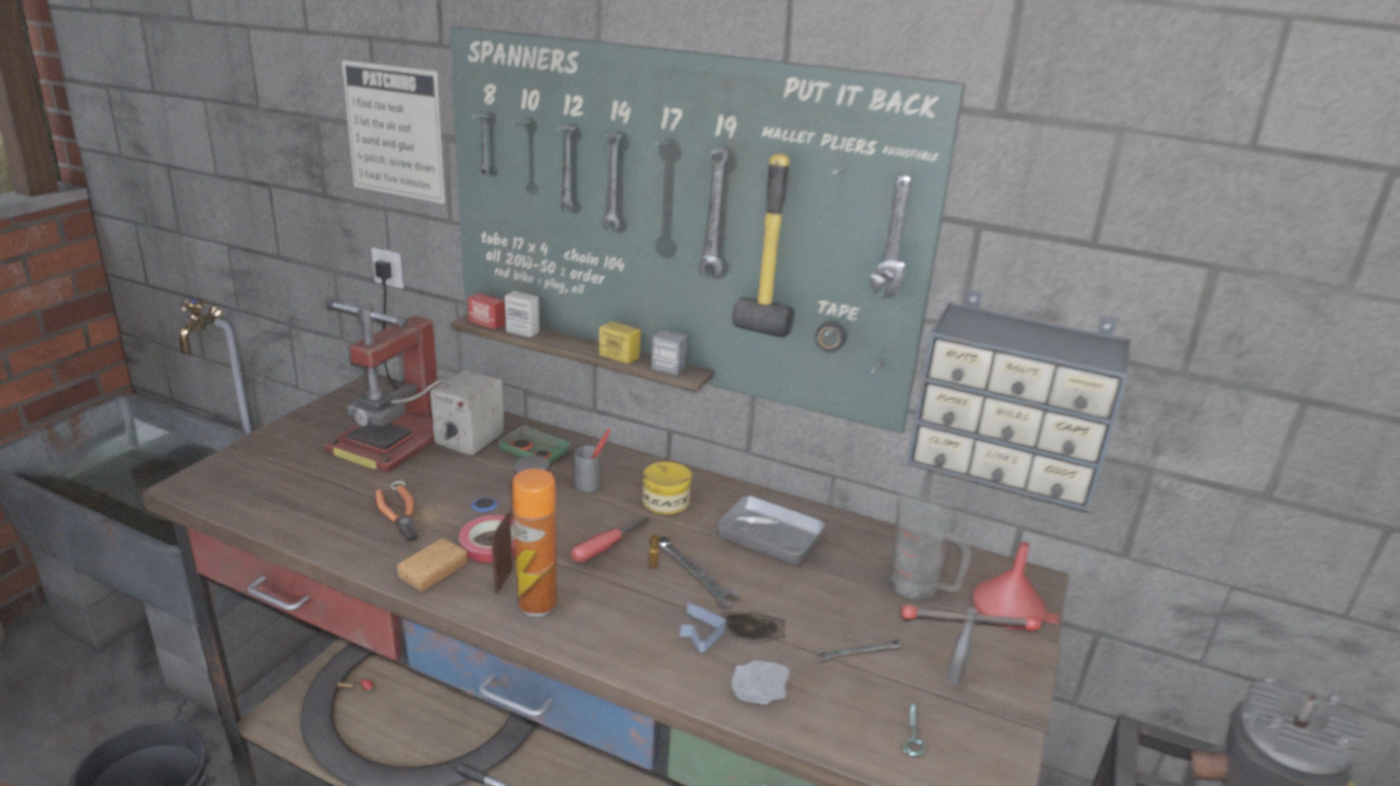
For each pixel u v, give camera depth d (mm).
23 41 2219
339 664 2160
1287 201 1285
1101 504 1580
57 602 2442
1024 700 1343
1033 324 1487
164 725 1972
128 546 2090
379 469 1808
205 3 2002
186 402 2617
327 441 1896
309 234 2141
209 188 2227
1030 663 1416
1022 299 1502
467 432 1854
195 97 2131
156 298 2490
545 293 1889
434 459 1858
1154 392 1468
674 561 1602
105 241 2491
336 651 2221
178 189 2278
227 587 2172
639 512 1734
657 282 1764
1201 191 1328
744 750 1268
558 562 1581
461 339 2063
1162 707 1678
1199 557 1540
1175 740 1598
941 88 1411
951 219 1503
